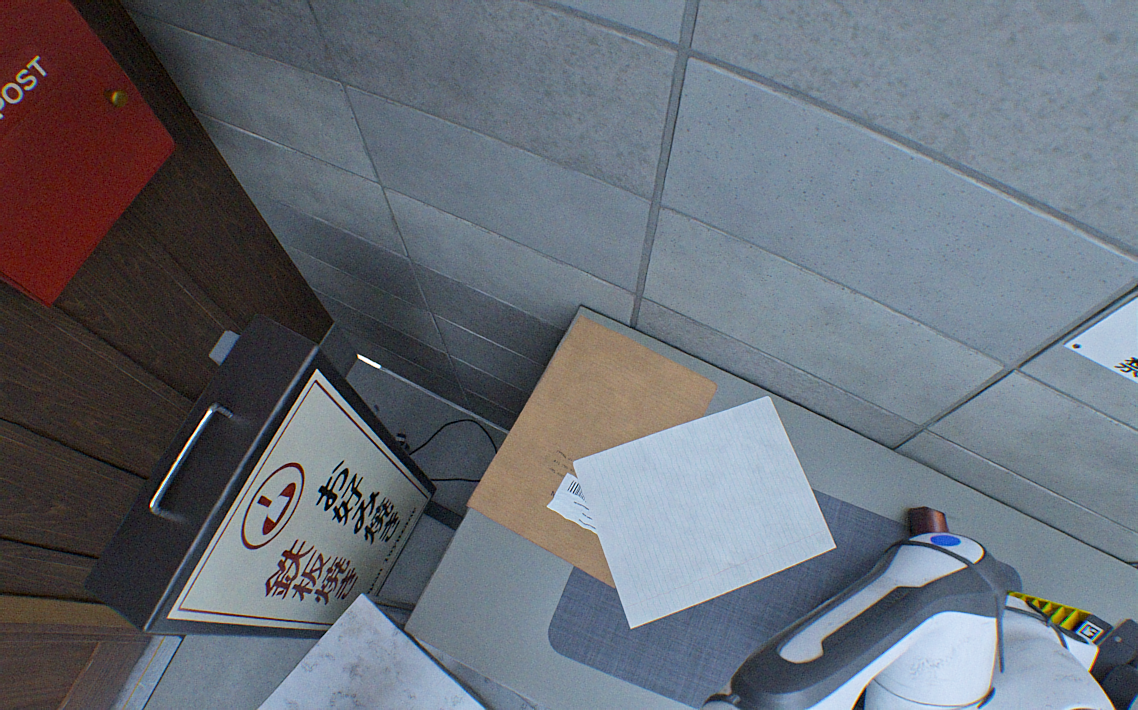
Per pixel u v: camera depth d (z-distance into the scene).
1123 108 0.357
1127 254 0.444
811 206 0.574
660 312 0.876
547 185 0.742
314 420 0.886
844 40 0.418
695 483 0.858
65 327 0.921
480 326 1.235
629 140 0.614
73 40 0.650
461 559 0.827
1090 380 0.573
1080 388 0.590
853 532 0.839
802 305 0.713
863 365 0.754
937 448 0.830
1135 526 0.746
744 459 0.873
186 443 0.726
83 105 0.694
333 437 0.961
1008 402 0.671
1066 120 0.383
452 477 1.797
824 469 0.871
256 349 0.817
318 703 0.914
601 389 0.900
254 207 1.235
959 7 0.358
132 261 1.004
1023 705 0.430
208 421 0.743
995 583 0.448
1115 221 0.424
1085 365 0.560
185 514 0.742
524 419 0.887
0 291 0.803
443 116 0.712
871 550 0.831
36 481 0.983
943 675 0.452
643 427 0.882
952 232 0.515
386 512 1.312
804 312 0.722
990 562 0.460
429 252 1.050
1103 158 0.390
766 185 0.580
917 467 0.872
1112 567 0.821
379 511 1.272
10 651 1.186
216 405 0.749
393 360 1.769
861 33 0.407
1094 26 0.329
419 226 0.984
